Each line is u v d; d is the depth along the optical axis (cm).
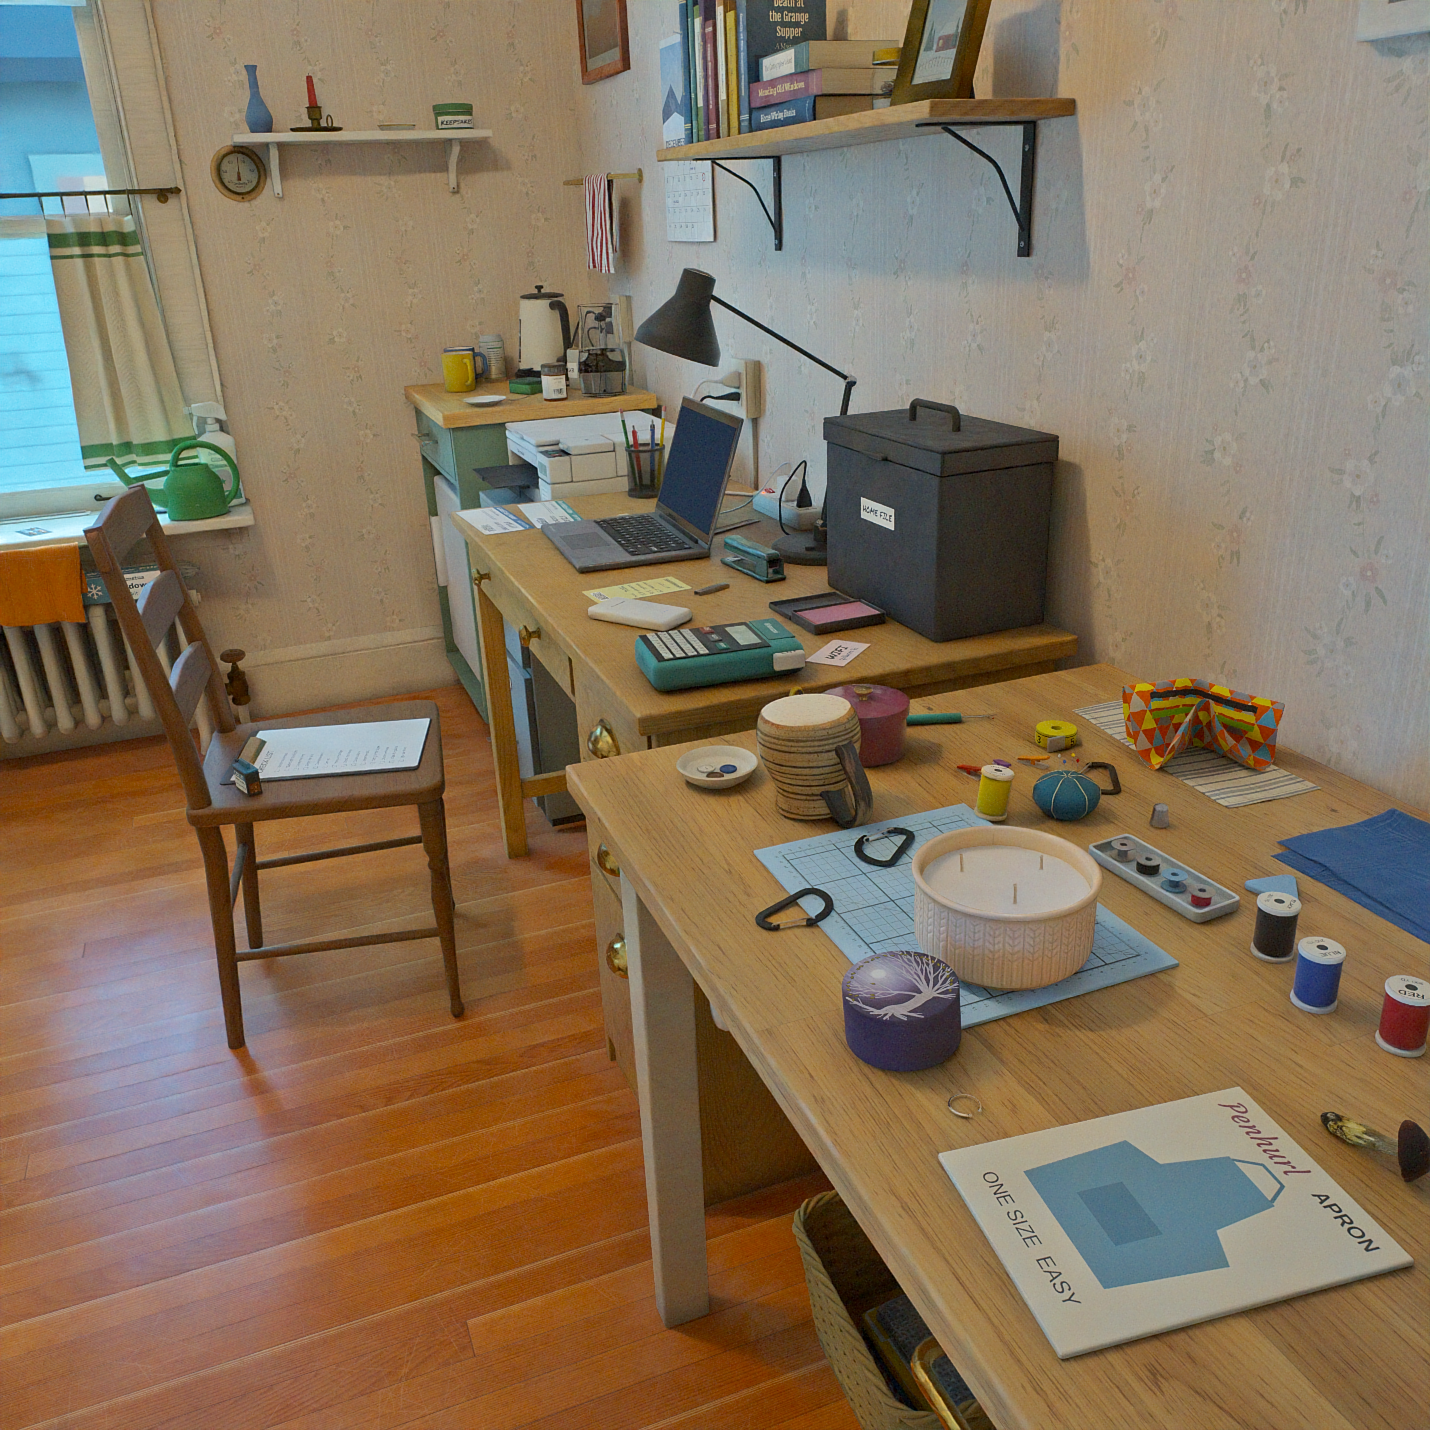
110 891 261.7
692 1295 152.9
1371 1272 65.7
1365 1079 80.4
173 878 265.9
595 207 302.3
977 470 152.4
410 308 332.3
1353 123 112.8
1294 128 118.8
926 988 83.9
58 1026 217.4
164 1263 166.2
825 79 169.0
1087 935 90.0
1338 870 104.7
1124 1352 62.2
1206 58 127.4
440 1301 158.5
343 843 277.8
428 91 316.5
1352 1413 58.6
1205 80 128.0
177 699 190.7
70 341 303.4
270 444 330.8
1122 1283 65.5
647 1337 152.1
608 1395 144.9
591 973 226.0
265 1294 160.7
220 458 318.2
